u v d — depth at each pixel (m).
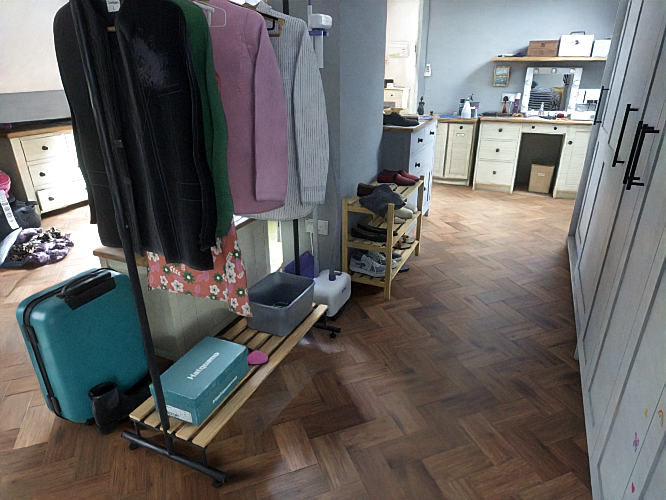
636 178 1.422
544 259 3.090
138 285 1.248
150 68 1.045
